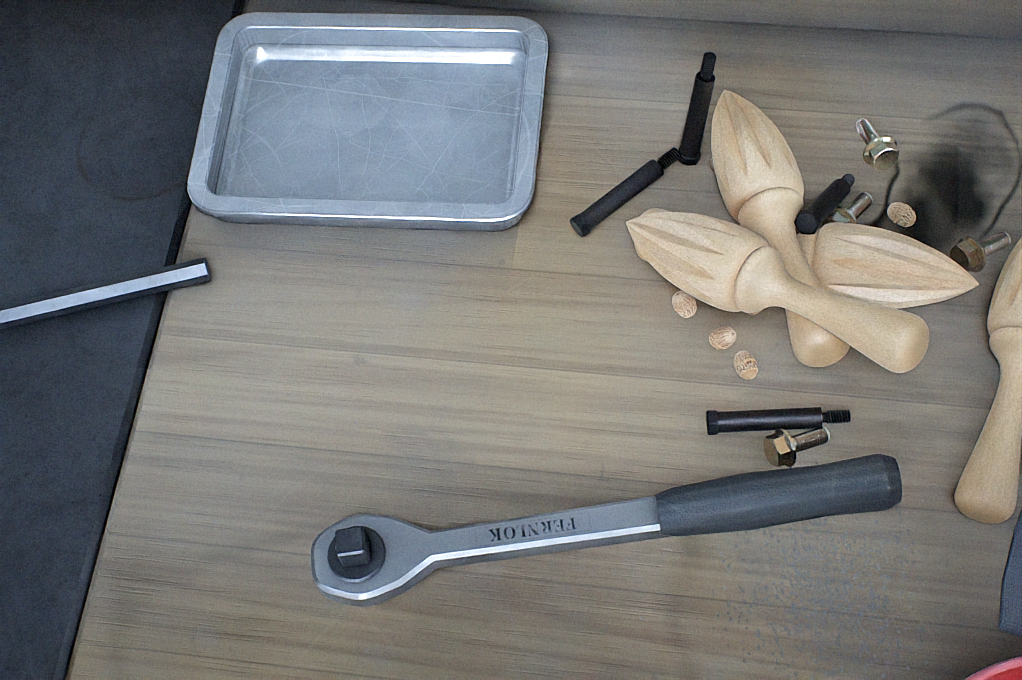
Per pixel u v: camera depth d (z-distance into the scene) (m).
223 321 0.831
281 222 0.846
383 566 0.745
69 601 0.771
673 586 0.747
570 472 0.777
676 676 0.729
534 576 0.755
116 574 0.775
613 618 0.743
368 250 0.842
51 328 0.839
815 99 0.857
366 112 0.874
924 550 0.744
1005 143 0.835
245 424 0.804
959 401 0.774
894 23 0.863
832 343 0.741
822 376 0.787
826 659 0.726
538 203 0.845
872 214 0.823
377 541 0.747
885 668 0.722
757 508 0.733
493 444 0.787
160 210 0.865
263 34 0.887
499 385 0.801
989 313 0.769
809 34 0.876
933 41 0.866
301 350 0.819
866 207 0.818
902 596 0.735
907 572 0.740
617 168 0.850
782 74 0.866
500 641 0.743
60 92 0.905
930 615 0.730
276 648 0.752
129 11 0.926
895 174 0.832
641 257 0.813
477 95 0.872
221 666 0.750
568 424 0.788
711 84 0.808
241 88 0.887
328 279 0.836
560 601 0.749
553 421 0.789
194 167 0.844
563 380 0.799
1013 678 0.628
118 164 0.880
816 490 0.732
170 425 0.808
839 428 0.774
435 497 0.778
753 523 0.738
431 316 0.821
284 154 0.867
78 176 0.879
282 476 0.790
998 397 0.751
